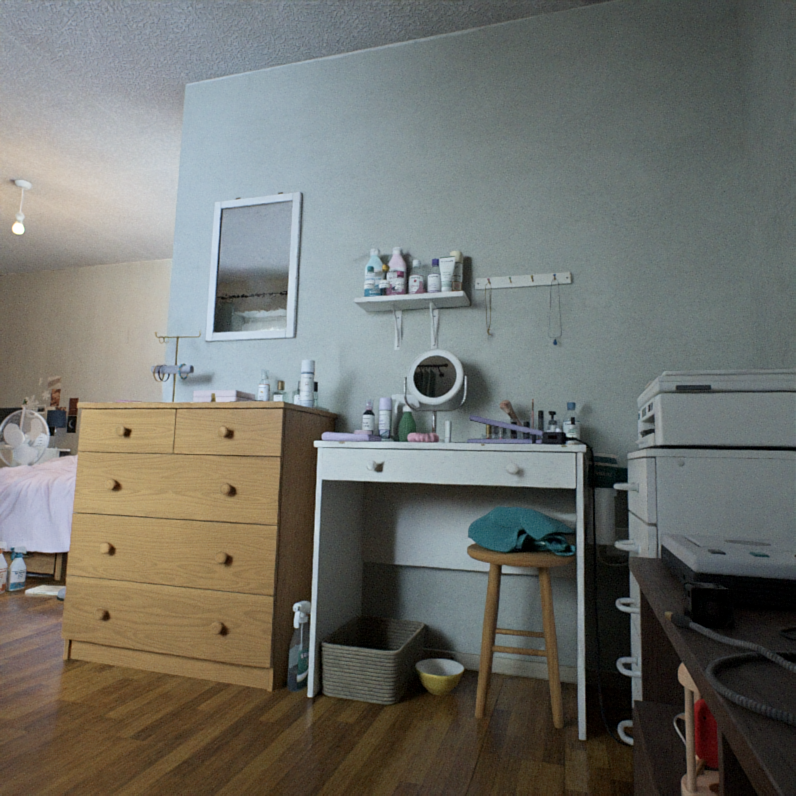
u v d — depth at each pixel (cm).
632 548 120.1
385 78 228.1
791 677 44.9
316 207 230.2
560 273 197.6
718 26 193.5
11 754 129.6
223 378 233.2
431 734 144.6
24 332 521.2
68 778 120.6
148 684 171.5
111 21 221.2
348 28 221.5
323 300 224.3
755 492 102.5
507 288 203.7
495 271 205.7
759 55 170.4
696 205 188.8
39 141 307.5
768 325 164.6
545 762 132.4
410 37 225.3
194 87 255.5
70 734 139.6
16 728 141.9
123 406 192.4
